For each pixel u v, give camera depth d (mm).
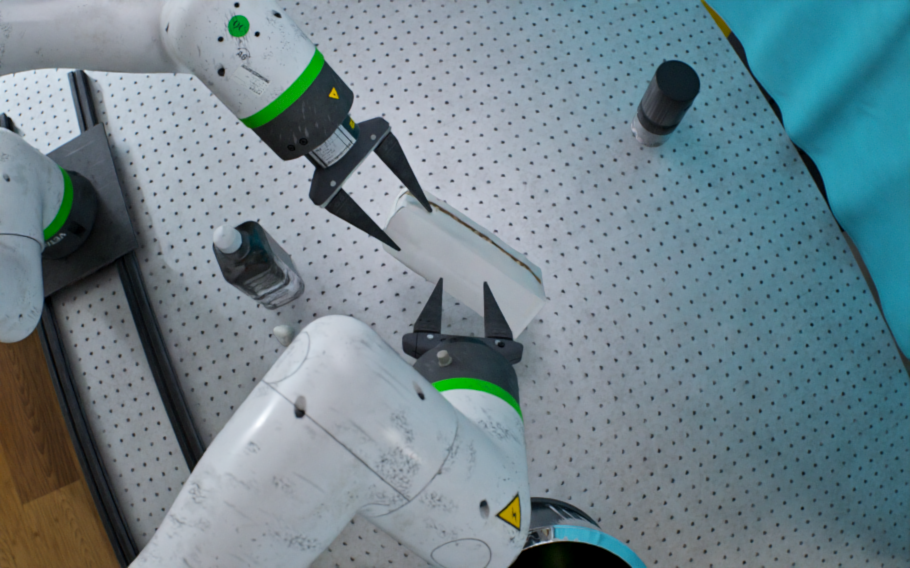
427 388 472
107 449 1020
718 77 1130
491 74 1137
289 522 402
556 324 1047
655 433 1008
